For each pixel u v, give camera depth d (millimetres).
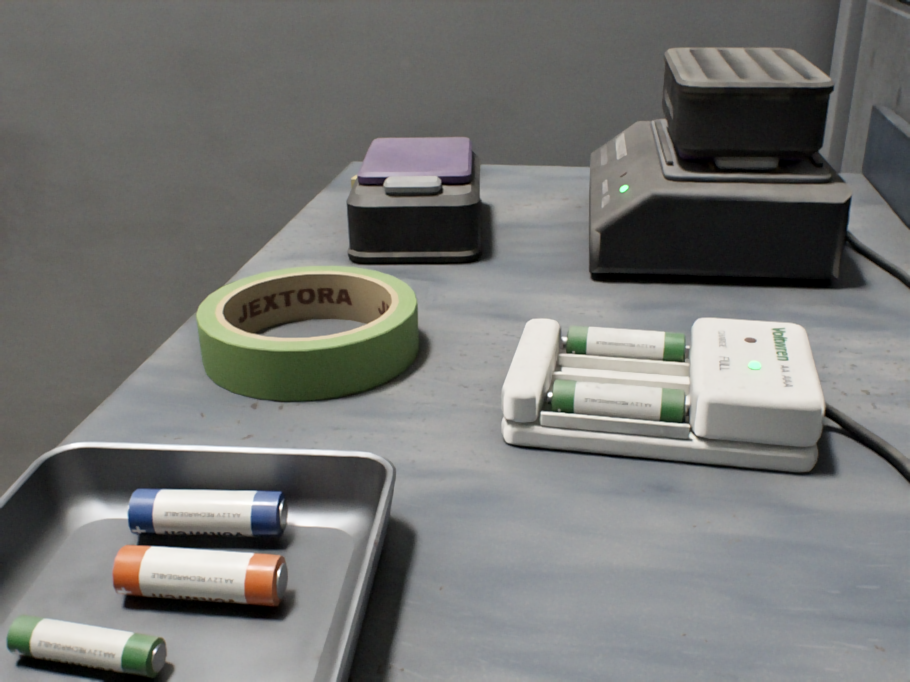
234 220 981
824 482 339
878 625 273
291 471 318
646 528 316
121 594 282
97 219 1000
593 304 490
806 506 326
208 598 275
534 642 269
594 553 305
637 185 515
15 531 296
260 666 258
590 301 494
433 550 307
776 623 274
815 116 484
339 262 553
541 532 315
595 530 316
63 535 312
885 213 619
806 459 340
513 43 873
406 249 546
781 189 489
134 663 249
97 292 1037
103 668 253
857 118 775
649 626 274
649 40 857
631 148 591
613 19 853
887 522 317
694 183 501
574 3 852
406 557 304
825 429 372
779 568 296
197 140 950
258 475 320
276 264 552
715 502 329
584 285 514
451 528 318
